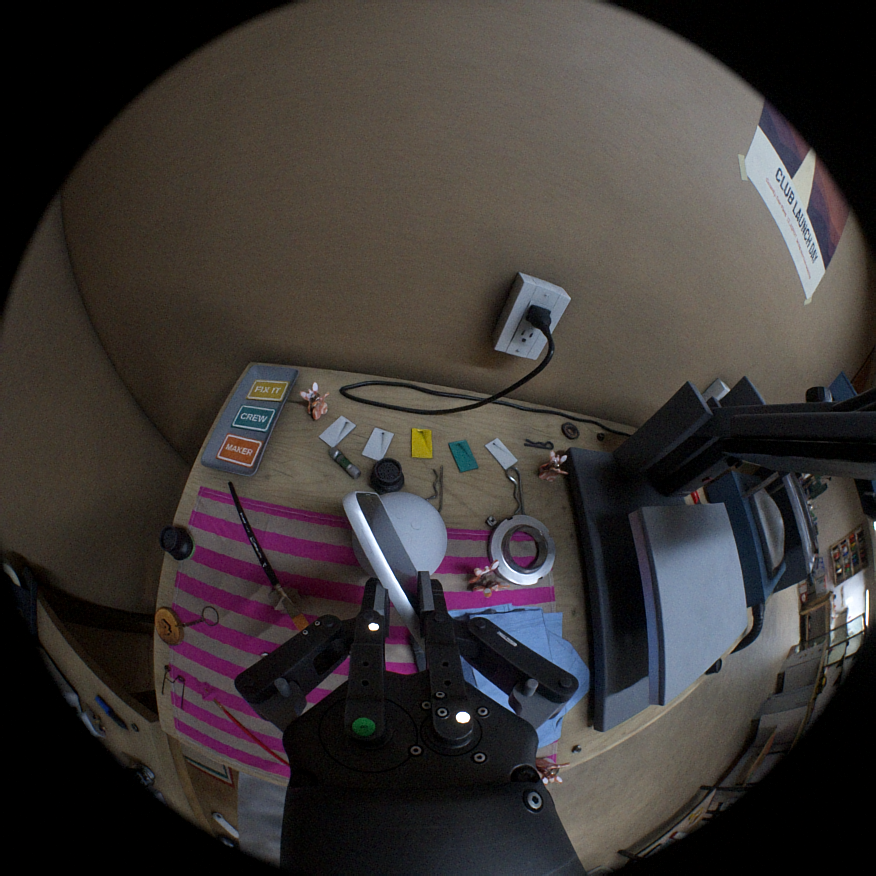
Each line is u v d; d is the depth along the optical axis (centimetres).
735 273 21.6
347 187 20.7
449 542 31.6
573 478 39.1
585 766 51.2
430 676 6.9
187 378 42.4
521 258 29.1
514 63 7.0
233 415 32.7
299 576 24.7
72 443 18.9
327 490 31.6
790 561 31.6
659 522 25.3
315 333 38.2
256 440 31.8
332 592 24.8
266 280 29.2
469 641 9.8
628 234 23.6
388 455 36.7
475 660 9.8
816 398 9.0
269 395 36.5
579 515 36.0
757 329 28.2
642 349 39.2
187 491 24.9
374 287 32.7
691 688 20.3
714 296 26.8
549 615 27.8
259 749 9.6
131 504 43.9
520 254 28.7
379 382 43.1
